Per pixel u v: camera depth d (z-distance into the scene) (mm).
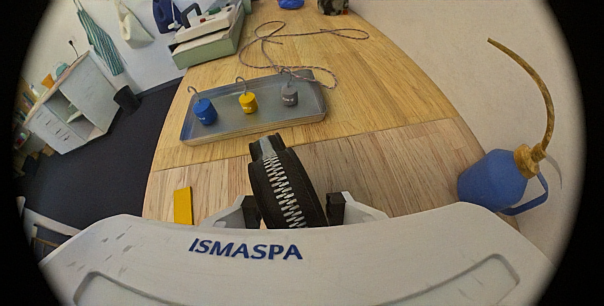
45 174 1215
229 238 59
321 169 237
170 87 1733
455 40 232
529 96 120
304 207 90
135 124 1462
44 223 348
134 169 1152
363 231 62
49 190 1042
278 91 324
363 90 316
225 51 415
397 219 67
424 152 236
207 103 271
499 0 110
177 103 344
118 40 1094
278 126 268
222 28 397
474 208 61
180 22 1159
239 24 501
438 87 319
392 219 68
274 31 489
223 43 395
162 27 1104
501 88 168
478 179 155
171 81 1710
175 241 53
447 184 205
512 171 113
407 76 337
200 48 388
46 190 1041
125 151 1271
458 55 238
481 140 230
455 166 217
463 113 264
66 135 1087
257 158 149
